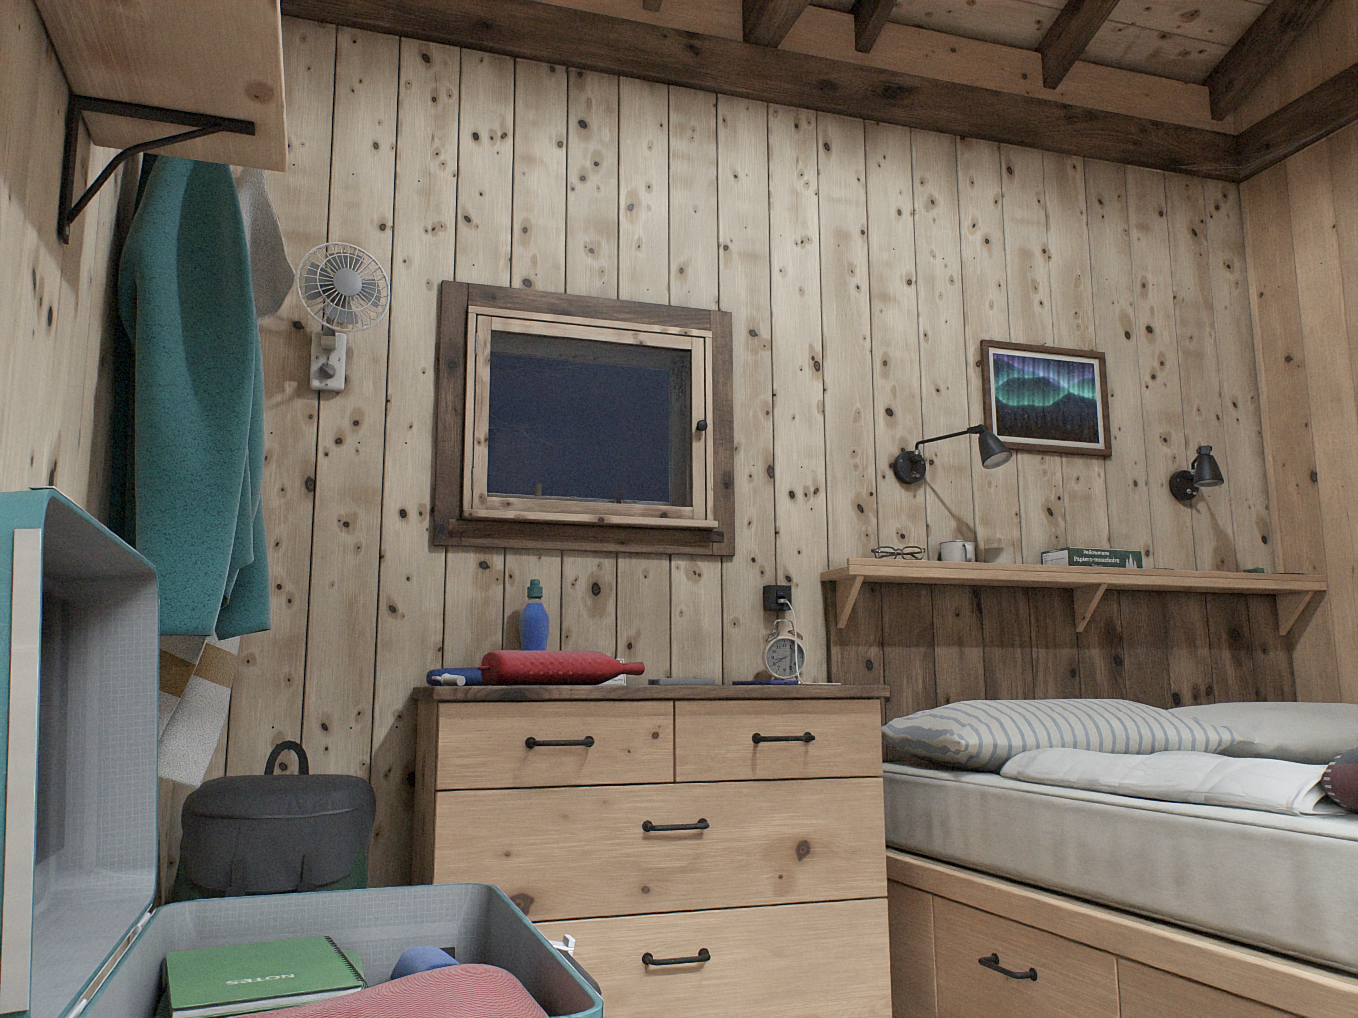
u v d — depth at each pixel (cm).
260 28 97.5
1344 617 295.0
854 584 259.2
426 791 208.1
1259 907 147.4
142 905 102.9
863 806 218.7
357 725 230.8
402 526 240.3
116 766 109.2
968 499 287.5
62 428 111.7
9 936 61.0
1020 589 284.6
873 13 289.6
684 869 205.2
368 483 239.5
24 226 95.3
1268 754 238.7
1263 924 146.8
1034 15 312.2
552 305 257.9
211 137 116.6
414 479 242.8
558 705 202.7
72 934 91.0
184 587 126.8
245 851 183.4
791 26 278.6
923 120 298.8
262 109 111.0
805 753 216.6
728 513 263.5
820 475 274.9
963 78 309.2
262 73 104.6
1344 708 260.4
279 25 97.7
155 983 101.8
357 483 238.8
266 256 174.8
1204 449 286.5
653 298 268.2
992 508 289.3
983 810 208.1
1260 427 323.0
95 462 128.5
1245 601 307.2
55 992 73.5
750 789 211.8
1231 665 302.1
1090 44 323.5
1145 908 167.5
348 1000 84.6
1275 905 144.9
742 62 283.5
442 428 244.9
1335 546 298.5
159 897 206.5
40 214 99.9
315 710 228.7
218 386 133.1
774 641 252.1
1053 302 306.6
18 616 63.6
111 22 96.8
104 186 126.4
